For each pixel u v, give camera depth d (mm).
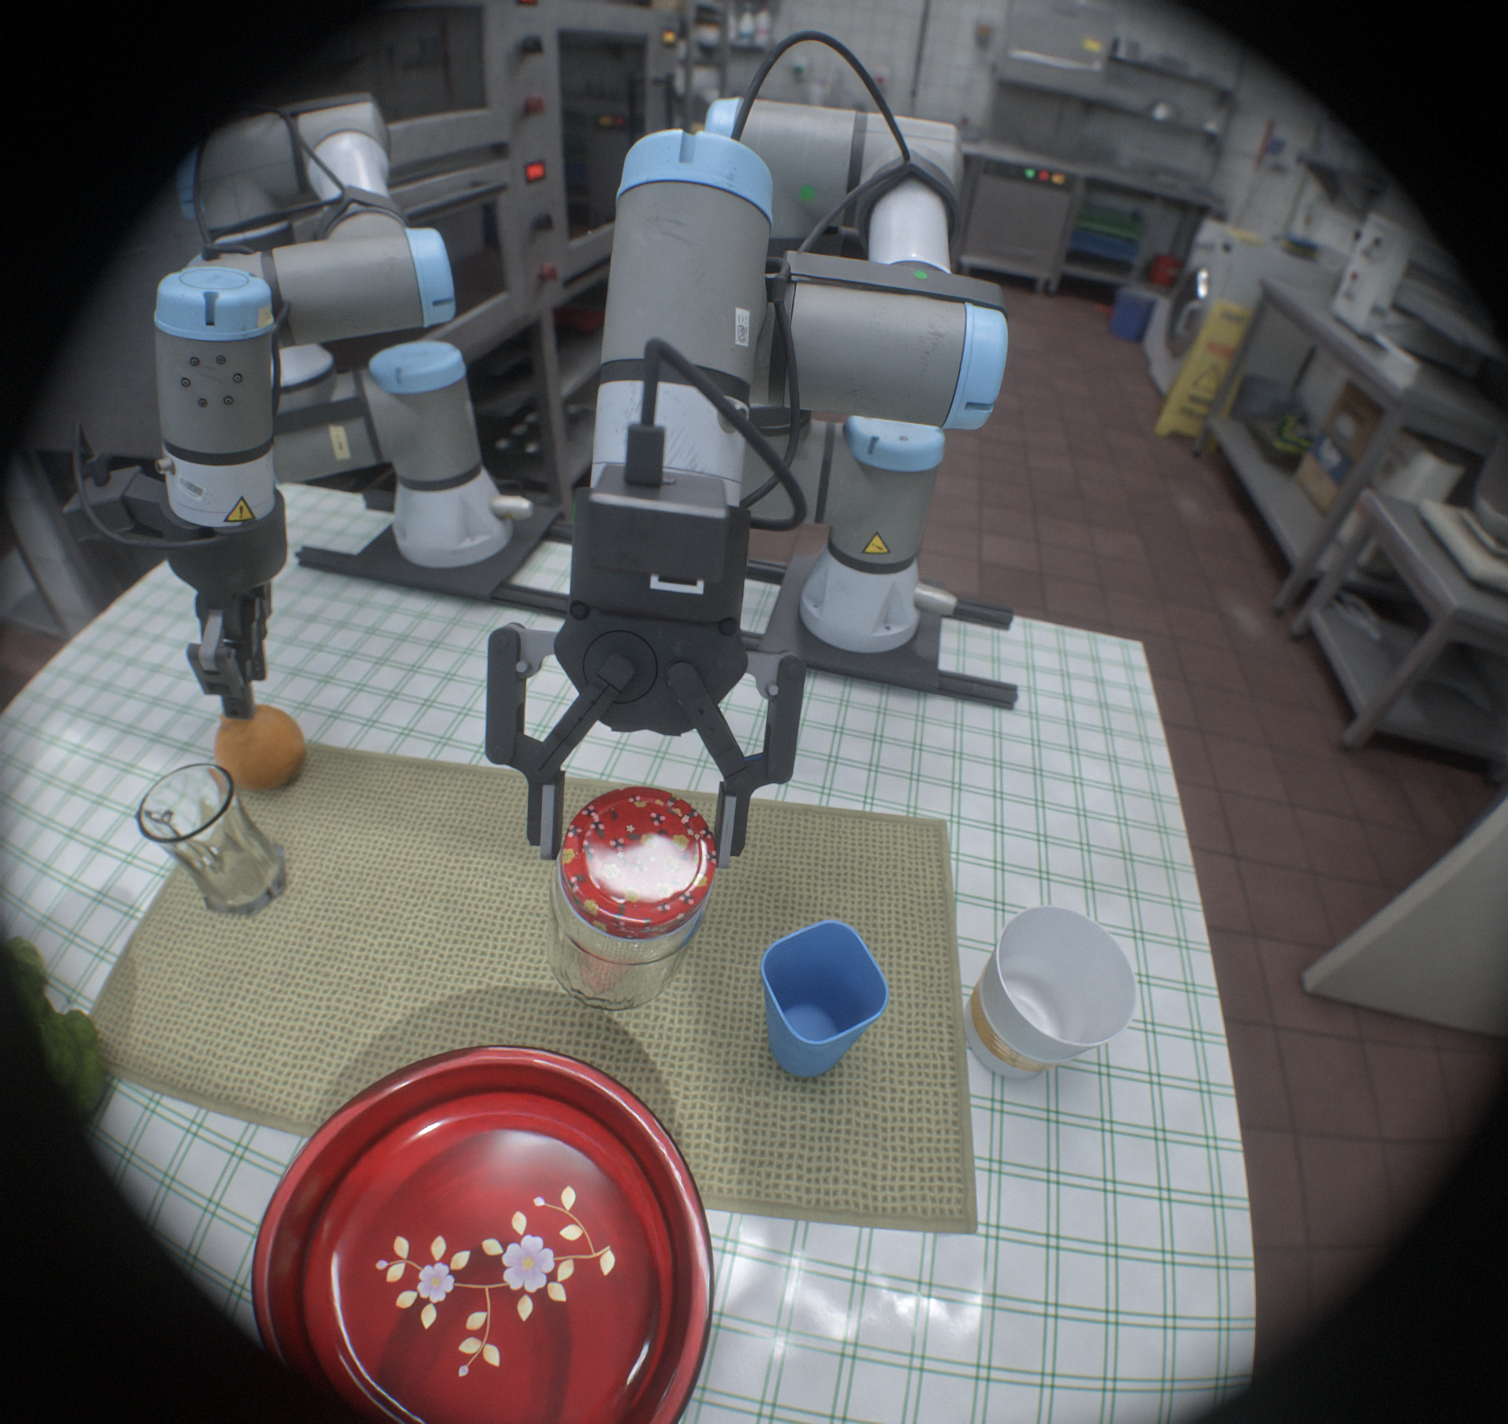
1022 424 3110
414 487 703
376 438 641
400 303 431
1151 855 598
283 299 393
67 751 563
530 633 300
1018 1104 447
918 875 562
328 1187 346
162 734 590
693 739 645
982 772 648
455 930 495
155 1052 405
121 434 942
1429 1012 1228
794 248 475
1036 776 650
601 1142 393
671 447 266
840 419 2947
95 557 1216
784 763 323
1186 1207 405
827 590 693
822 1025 470
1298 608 2279
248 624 452
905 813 607
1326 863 1528
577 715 298
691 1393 289
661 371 260
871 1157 417
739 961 499
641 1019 465
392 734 617
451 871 527
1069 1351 348
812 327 332
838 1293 366
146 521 390
